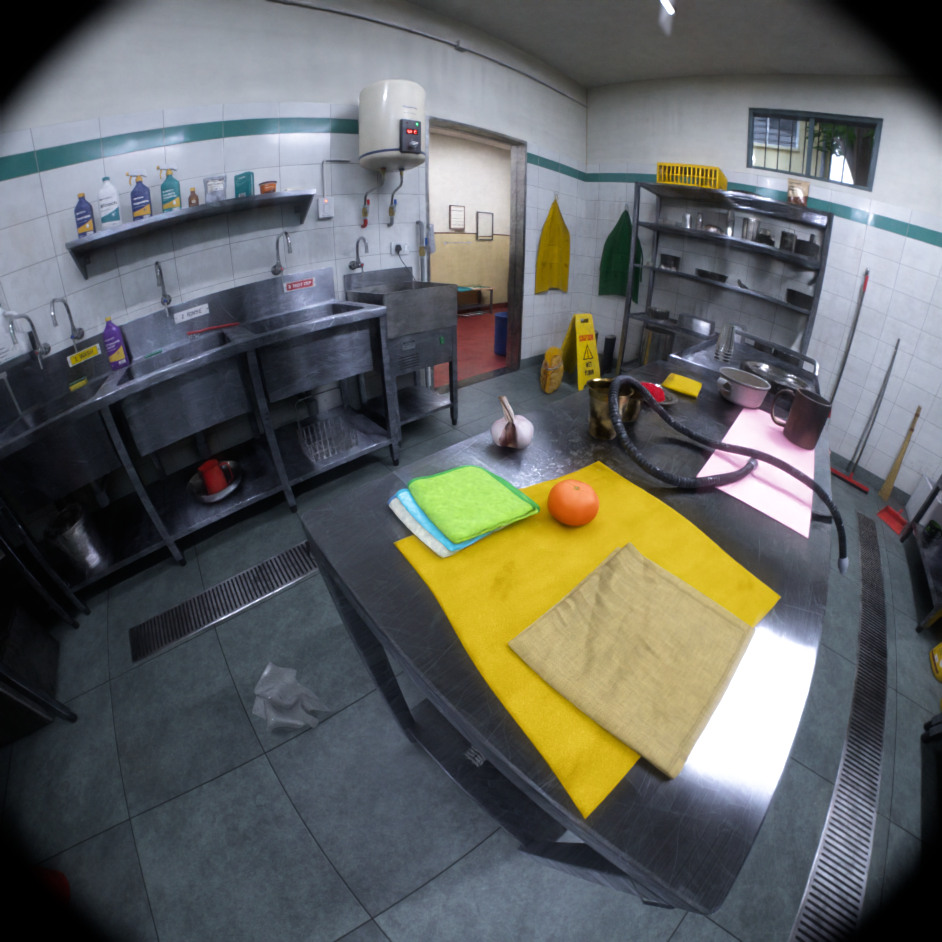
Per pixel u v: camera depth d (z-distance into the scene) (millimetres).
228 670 967
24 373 819
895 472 1552
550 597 296
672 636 249
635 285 2911
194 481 1461
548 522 374
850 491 1774
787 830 462
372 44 1114
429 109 1587
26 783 376
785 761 145
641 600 282
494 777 646
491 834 630
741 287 1926
